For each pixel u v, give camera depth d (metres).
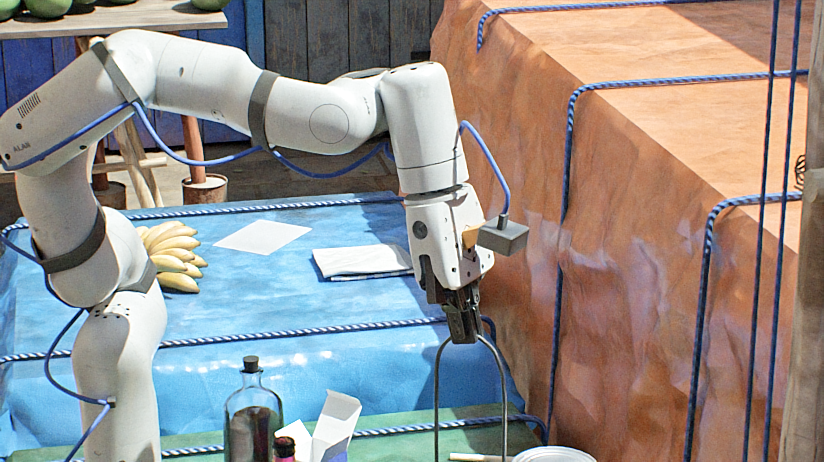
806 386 1.457
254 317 2.711
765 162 1.396
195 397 2.523
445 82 1.763
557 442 2.545
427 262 1.783
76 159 1.930
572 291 2.487
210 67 1.796
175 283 2.803
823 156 1.387
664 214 2.090
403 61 6.405
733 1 3.043
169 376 2.525
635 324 2.247
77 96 1.768
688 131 2.232
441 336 2.632
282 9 6.239
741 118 2.290
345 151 1.743
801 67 2.565
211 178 5.516
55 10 4.301
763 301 1.802
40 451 2.349
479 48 2.959
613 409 2.352
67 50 6.172
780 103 2.363
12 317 2.736
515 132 2.735
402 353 2.598
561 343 2.559
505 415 1.840
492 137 2.864
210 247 3.028
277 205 3.221
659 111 2.326
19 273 2.908
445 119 1.760
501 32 2.883
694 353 1.987
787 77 2.505
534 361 2.657
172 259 2.769
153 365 2.531
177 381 2.525
